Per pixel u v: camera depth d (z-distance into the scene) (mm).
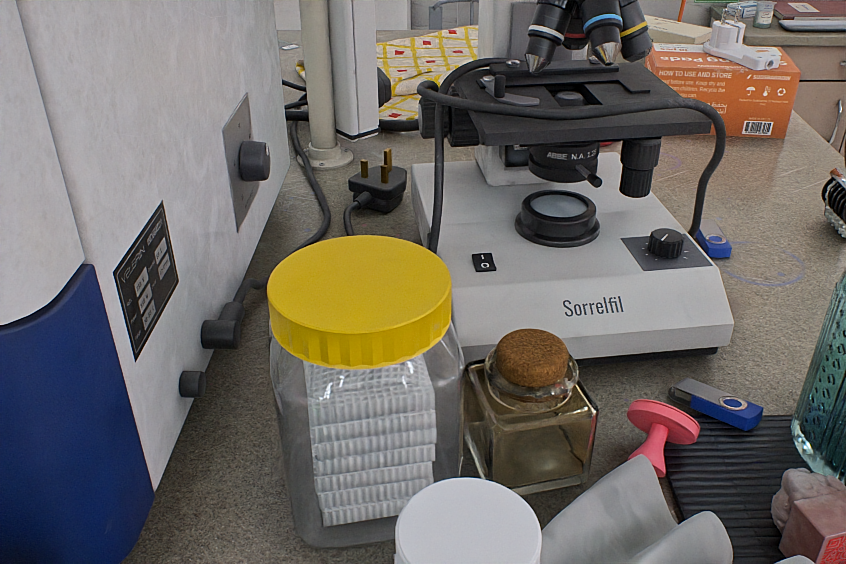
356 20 751
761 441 463
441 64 1083
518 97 511
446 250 553
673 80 855
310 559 400
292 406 499
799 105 2464
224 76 518
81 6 313
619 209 605
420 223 643
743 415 464
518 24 572
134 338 369
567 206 570
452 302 507
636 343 513
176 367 429
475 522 231
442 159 525
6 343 287
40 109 282
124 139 357
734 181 778
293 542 409
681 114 490
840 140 2521
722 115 866
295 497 435
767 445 460
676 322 512
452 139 629
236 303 497
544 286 516
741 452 455
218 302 509
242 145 554
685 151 842
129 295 363
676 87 858
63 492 329
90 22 321
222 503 431
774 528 409
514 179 641
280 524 419
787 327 568
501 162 632
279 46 1193
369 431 383
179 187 432
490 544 224
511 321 505
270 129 658
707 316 516
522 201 579
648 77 553
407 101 968
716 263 645
